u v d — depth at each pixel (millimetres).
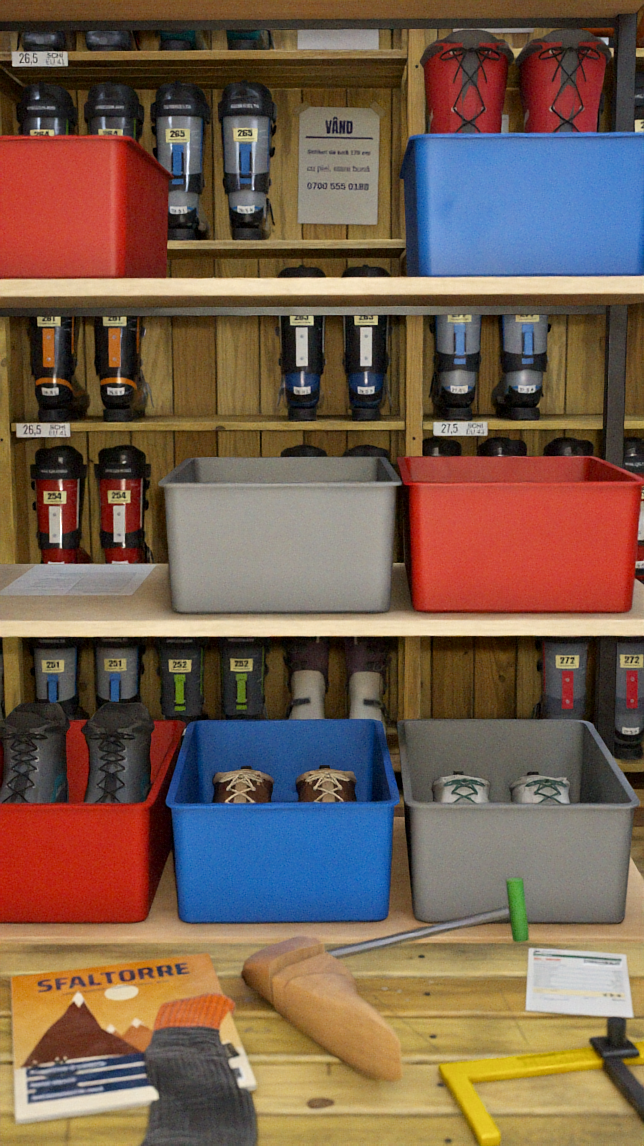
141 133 3361
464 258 1493
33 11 1764
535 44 1632
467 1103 1194
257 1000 1410
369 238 3674
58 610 1589
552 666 3494
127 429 3355
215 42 3597
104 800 1751
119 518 3451
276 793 1953
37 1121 1190
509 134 1460
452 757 1945
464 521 1536
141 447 3770
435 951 1522
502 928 1606
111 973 1456
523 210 1481
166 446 3769
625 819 1586
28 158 1474
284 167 3646
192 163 3302
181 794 1692
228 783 1779
